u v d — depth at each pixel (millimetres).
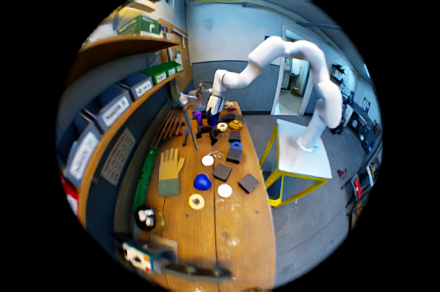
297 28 754
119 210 195
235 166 443
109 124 138
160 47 404
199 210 309
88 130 77
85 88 93
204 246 202
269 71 1607
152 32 228
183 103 323
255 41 1205
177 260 137
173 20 558
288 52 287
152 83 308
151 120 598
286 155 458
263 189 353
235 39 1207
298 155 447
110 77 212
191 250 185
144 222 205
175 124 621
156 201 321
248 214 288
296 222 696
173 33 622
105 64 152
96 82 142
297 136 549
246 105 2167
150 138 548
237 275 89
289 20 669
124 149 344
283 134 569
